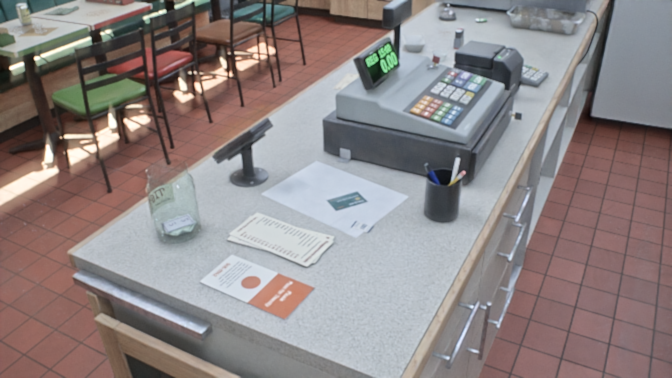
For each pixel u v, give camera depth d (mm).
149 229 1315
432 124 1419
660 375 2024
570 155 3414
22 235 2843
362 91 1509
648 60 3455
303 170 1527
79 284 1229
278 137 1694
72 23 3382
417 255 1214
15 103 3684
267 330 1041
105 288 1194
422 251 1225
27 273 2590
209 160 1585
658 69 3452
